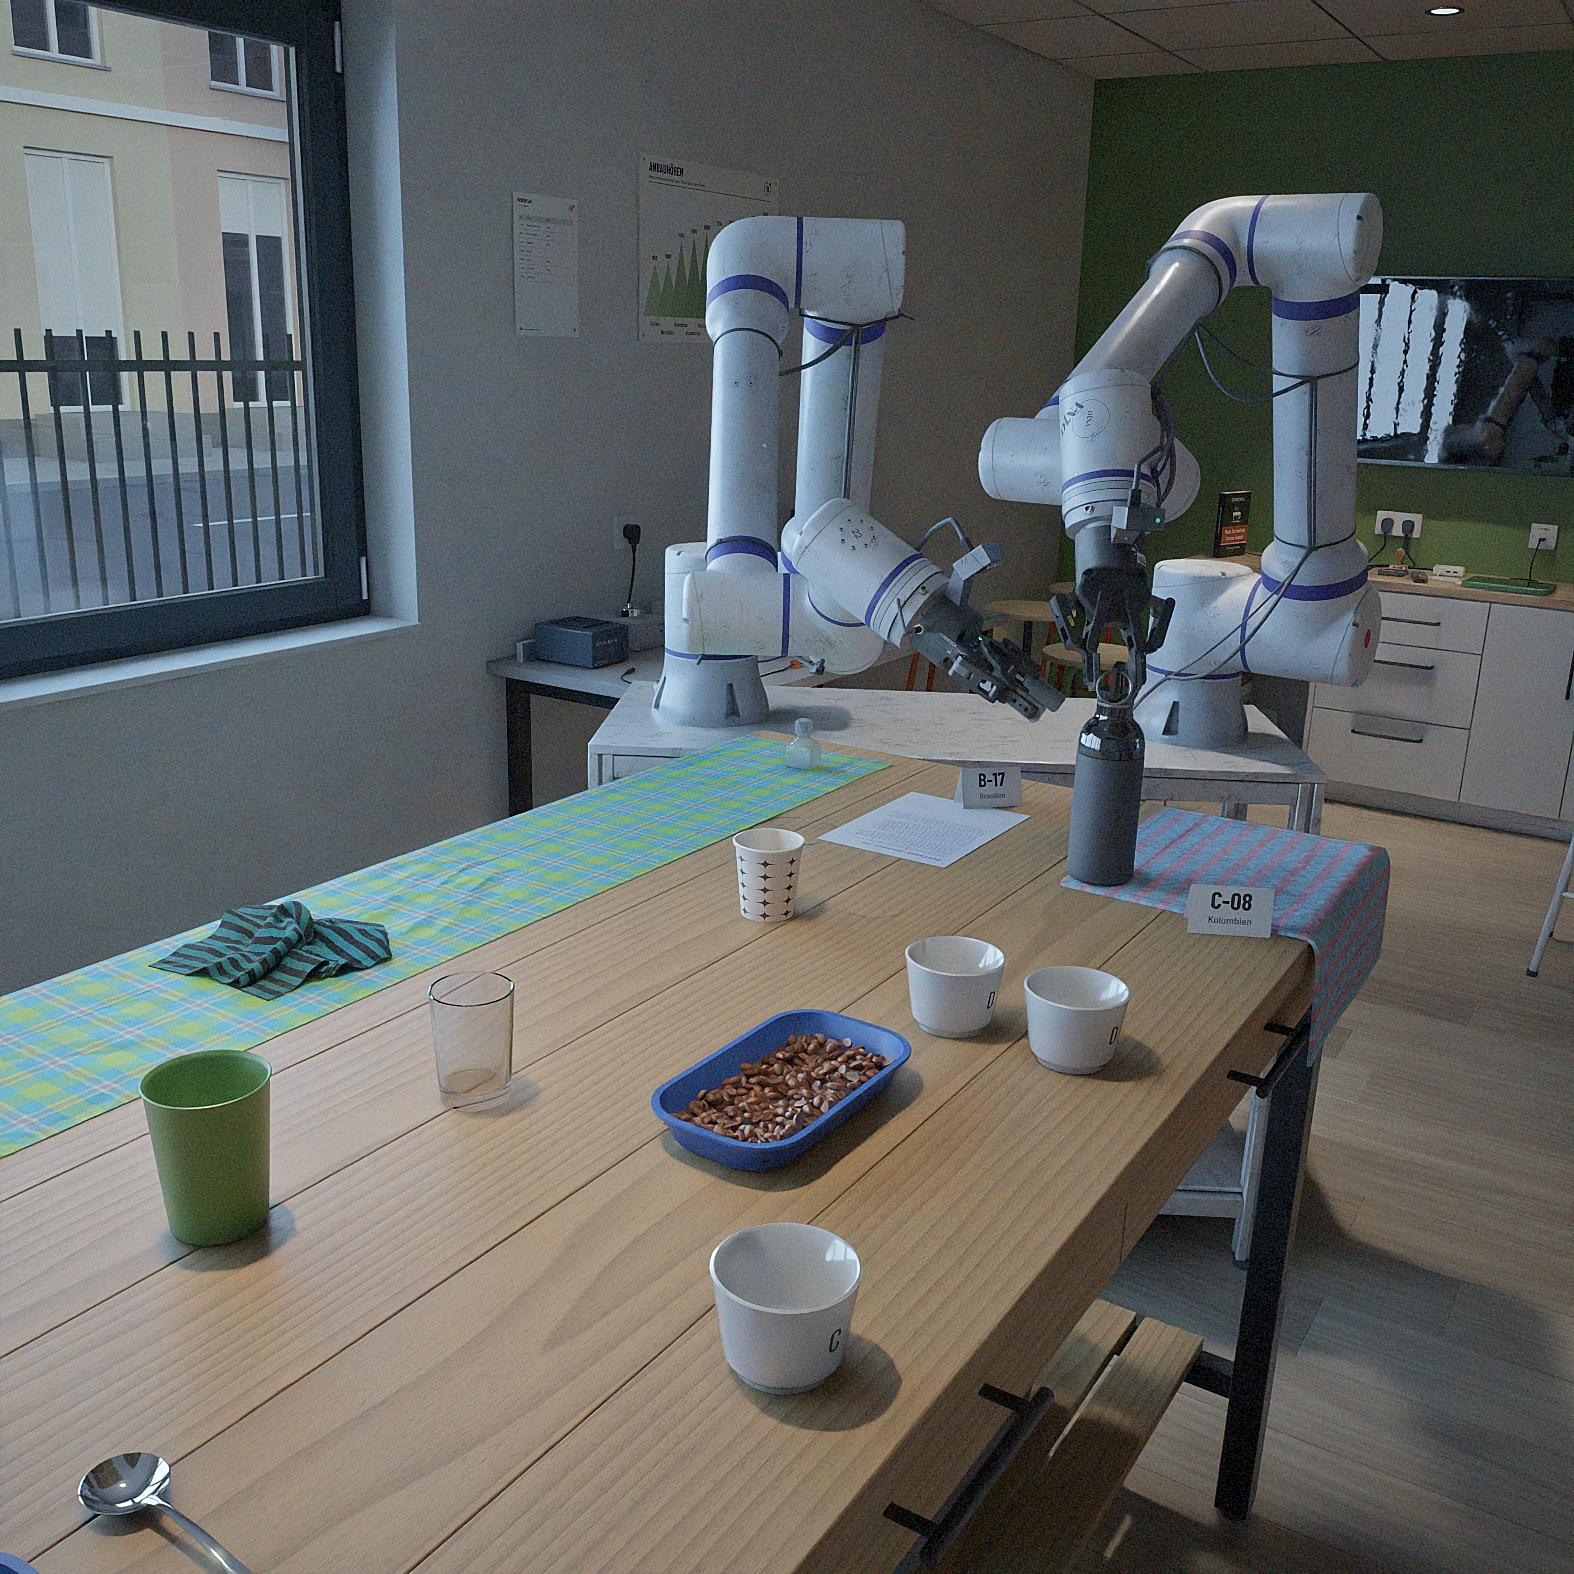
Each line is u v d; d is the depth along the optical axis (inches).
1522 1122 120.55
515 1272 36.17
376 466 122.73
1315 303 79.21
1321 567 87.25
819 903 60.72
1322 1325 94.49
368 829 123.60
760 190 153.37
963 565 63.06
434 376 120.89
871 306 80.26
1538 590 187.43
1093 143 220.93
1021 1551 63.88
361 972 52.82
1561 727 188.08
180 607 110.33
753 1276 34.01
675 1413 31.54
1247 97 207.82
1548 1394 88.50
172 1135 35.60
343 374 119.17
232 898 113.04
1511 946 157.16
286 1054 46.73
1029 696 62.37
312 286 116.02
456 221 119.89
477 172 120.83
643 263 139.86
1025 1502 66.64
